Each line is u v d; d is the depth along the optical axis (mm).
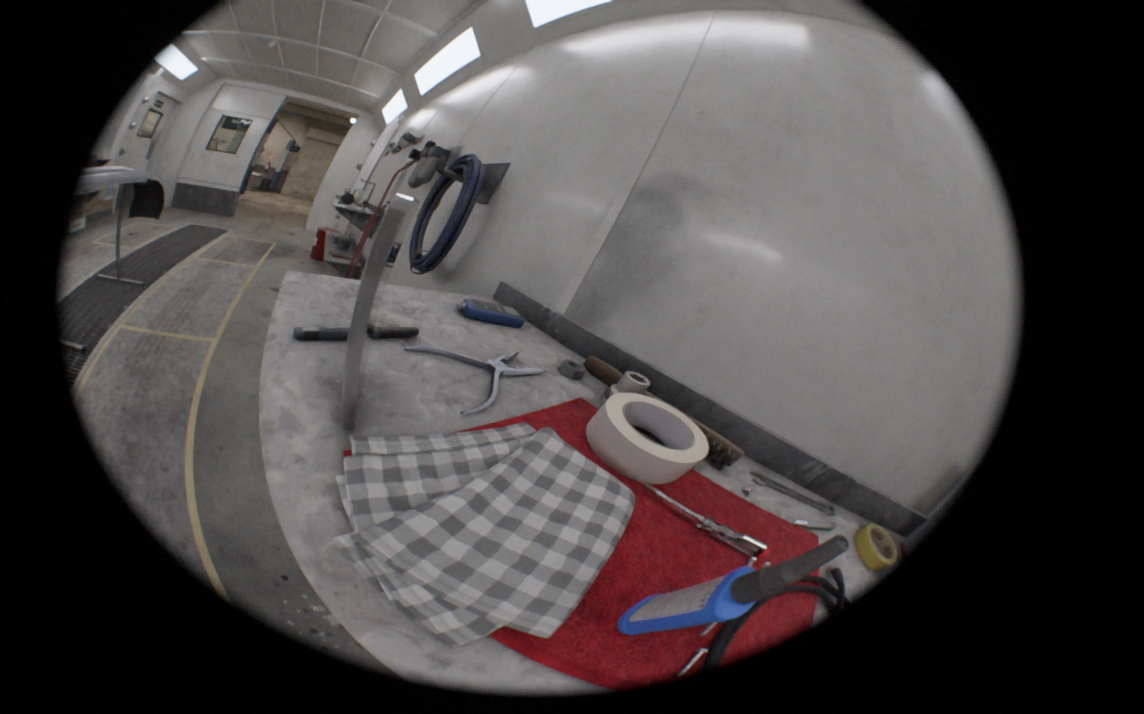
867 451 121
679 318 363
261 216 3161
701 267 350
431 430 161
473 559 60
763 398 261
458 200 628
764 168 282
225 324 872
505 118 774
